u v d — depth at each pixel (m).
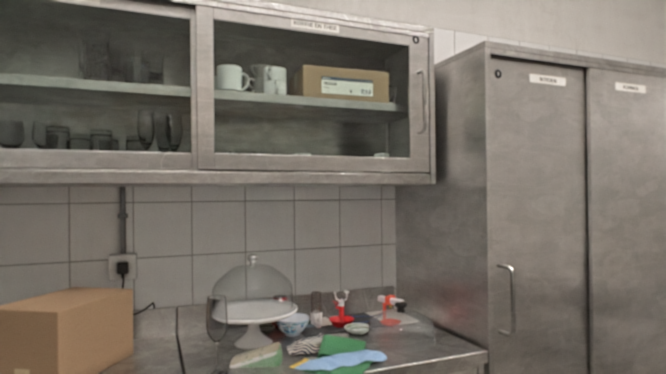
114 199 1.605
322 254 1.902
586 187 1.688
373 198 1.994
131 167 1.323
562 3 2.430
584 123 1.686
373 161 1.596
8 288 1.485
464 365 1.418
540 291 1.599
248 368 1.322
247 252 1.785
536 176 1.595
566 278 1.647
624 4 2.614
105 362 1.323
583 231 1.681
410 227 1.914
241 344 1.501
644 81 1.779
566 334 1.645
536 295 1.592
